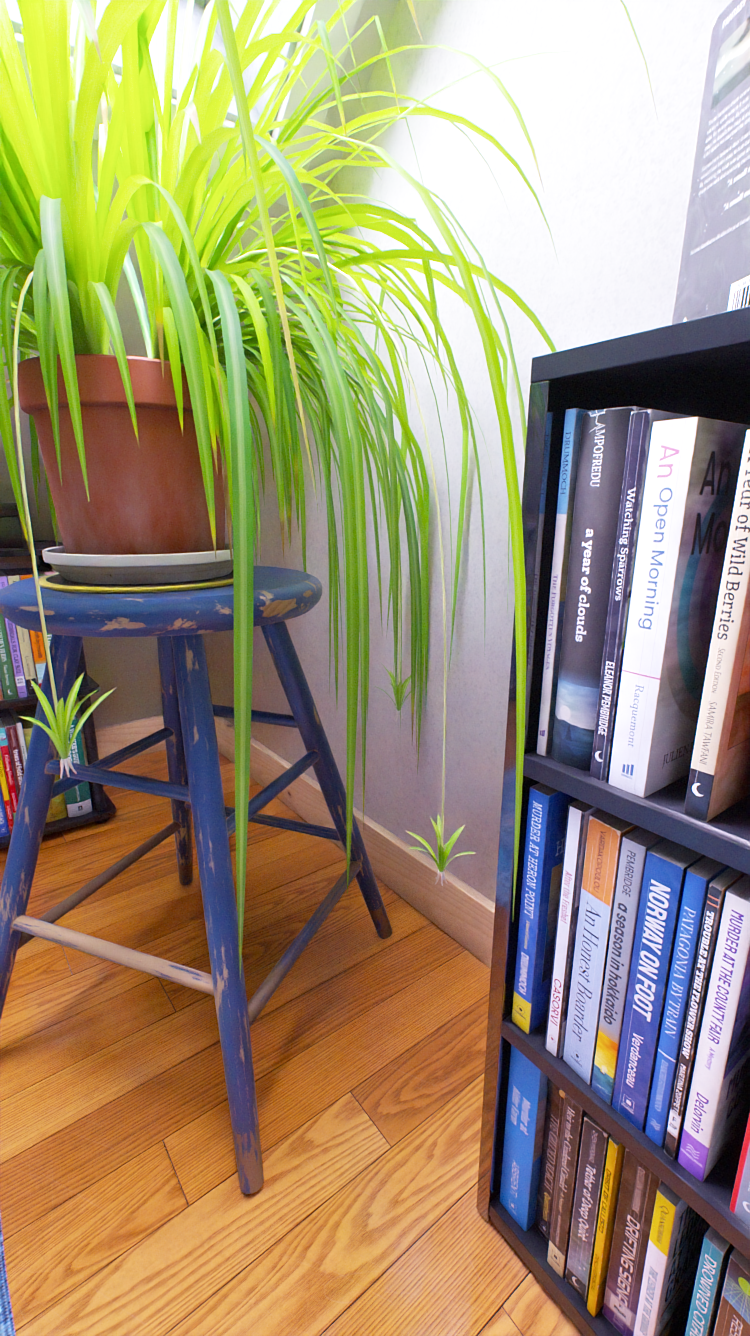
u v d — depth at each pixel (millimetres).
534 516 414
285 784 758
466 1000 871
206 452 399
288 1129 694
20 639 1179
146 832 1311
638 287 599
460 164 743
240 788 408
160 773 1595
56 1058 783
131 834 1303
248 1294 554
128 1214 614
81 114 354
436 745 968
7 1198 630
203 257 546
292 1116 709
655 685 375
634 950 419
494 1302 549
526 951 504
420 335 844
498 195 708
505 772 477
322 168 498
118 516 603
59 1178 647
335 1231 599
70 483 600
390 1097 731
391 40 798
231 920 625
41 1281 564
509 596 795
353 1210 617
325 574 1147
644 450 356
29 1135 690
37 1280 565
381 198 860
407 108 551
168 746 951
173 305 388
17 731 1226
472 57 419
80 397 556
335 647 664
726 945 367
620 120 588
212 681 1725
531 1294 554
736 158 354
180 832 1053
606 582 396
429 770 994
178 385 503
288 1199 626
